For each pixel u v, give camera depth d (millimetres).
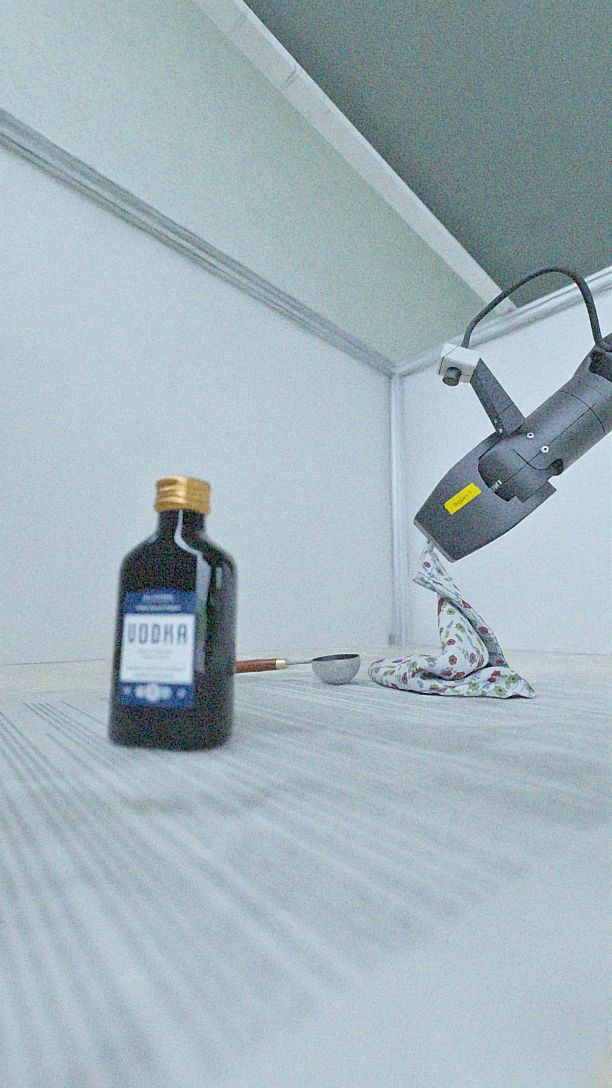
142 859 128
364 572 1237
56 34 861
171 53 1038
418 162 1709
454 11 1297
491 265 2193
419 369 1370
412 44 1368
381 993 83
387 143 1642
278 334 1110
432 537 479
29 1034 75
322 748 239
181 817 155
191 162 1045
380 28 1333
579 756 230
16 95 800
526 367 1149
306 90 685
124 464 815
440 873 122
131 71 962
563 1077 69
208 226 1059
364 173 809
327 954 92
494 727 291
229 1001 81
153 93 994
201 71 1093
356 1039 74
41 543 713
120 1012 79
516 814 160
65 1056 71
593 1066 71
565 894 114
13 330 718
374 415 1343
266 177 1210
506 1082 68
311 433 1153
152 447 855
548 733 277
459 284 1968
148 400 860
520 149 1663
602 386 449
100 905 108
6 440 696
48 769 204
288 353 1127
